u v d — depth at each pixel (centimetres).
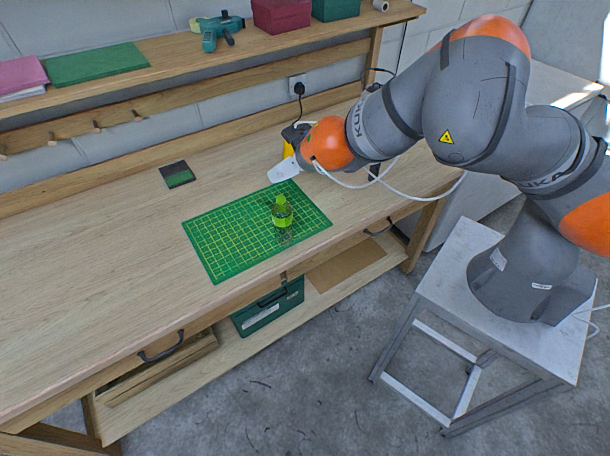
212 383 162.6
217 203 119.9
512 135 44.4
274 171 93.2
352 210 118.4
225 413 154.1
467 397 147.3
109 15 97.2
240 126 143.3
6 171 108.4
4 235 109.0
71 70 86.0
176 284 97.6
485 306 90.0
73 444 112.7
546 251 75.9
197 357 151.1
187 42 102.0
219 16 108.0
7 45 89.2
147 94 114.2
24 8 86.5
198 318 99.2
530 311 84.6
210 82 122.8
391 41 166.3
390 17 120.0
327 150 75.7
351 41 147.7
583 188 55.0
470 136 43.4
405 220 214.5
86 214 115.6
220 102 135.2
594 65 197.0
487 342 87.8
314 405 156.7
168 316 90.9
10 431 84.0
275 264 102.6
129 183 126.5
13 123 101.1
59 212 116.1
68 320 89.8
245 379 164.0
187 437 147.7
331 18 114.7
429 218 164.2
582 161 52.6
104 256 103.9
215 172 131.3
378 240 200.8
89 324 89.1
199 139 136.1
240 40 103.5
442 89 44.9
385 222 130.7
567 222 60.2
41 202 117.0
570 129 50.3
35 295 94.7
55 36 93.5
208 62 94.0
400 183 128.2
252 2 106.1
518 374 167.1
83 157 119.4
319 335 179.3
